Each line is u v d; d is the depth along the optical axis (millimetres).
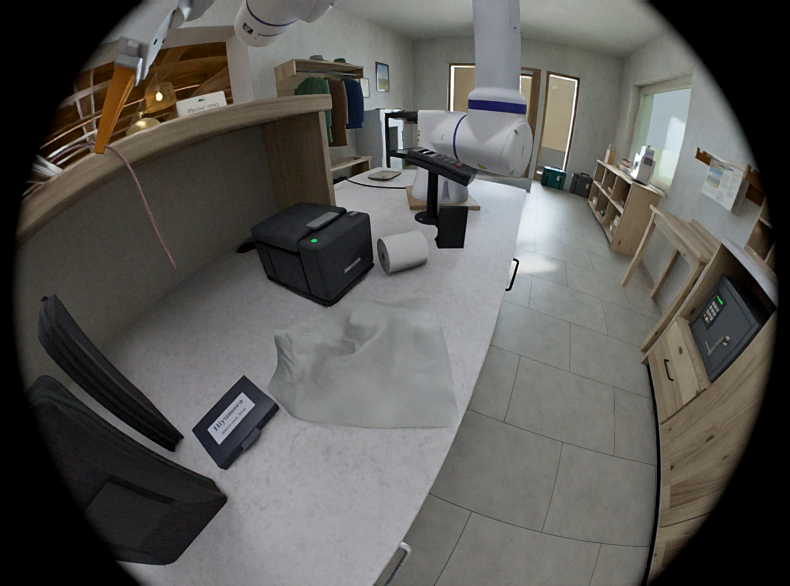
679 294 801
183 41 997
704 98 524
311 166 562
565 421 878
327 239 354
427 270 493
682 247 815
